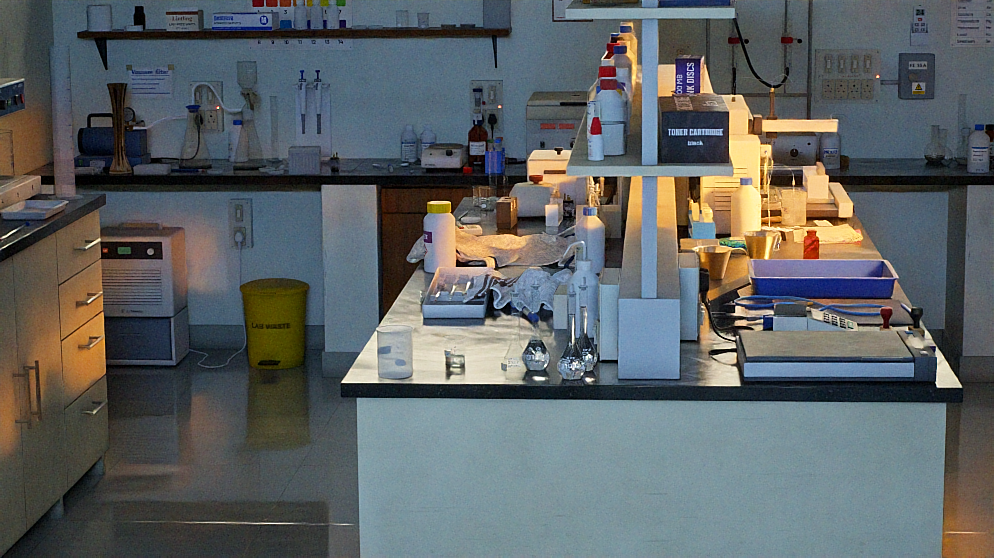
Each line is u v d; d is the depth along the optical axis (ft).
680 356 14.113
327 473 21.883
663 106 13.575
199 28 26.918
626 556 13.526
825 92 26.656
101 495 21.140
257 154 27.604
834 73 26.618
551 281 15.965
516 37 27.060
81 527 20.054
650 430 13.365
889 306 15.699
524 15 27.002
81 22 27.477
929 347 13.501
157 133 27.660
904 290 27.243
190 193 27.769
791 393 13.216
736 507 13.410
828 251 18.262
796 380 13.298
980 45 26.598
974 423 23.677
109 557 19.120
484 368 13.810
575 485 13.469
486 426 13.446
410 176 25.713
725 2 13.188
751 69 25.608
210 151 27.647
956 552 19.007
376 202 25.913
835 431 13.271
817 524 13.387
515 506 13.525
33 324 19.193
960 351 25.819
